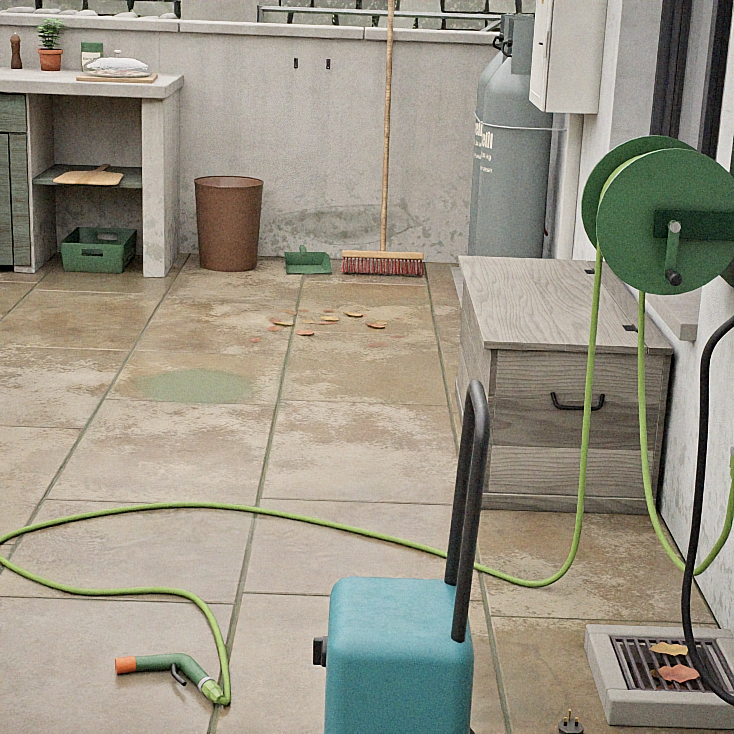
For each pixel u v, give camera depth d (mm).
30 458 4107
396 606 2281
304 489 3952
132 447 4230
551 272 4555
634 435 3802
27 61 6667
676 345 3766
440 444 4362
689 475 3570
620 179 2989
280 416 4565
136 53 6656
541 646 3101
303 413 4604
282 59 6665
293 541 3601
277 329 5608
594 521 3807
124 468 4057
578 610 3280
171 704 2804
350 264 6614
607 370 3746
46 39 6637
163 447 4240
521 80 5881
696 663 2465
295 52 6655
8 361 5045
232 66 6675
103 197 6782
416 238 6925
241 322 5699
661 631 3061
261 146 6789
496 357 3735
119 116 6666
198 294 6132
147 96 6106
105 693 2835
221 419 4513
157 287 6228
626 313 4057
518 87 5875
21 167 6234
